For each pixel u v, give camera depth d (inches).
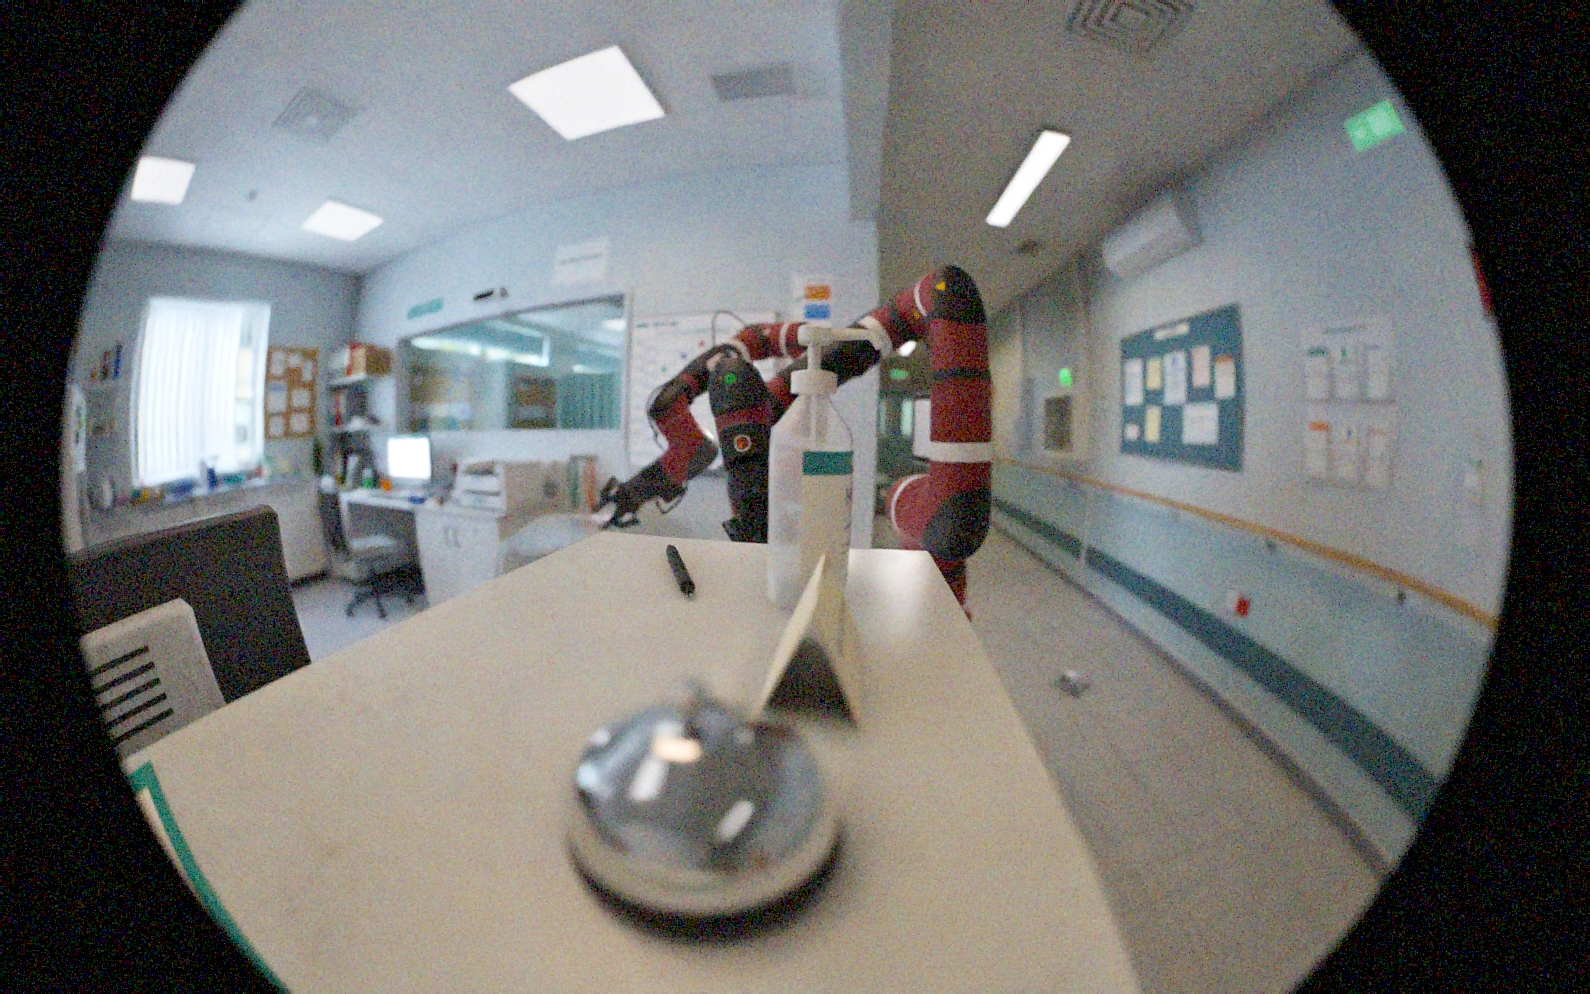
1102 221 90.99
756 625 10.92
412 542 115.26
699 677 8.33
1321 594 32.03
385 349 106.34
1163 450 82.08
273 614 6.17
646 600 12.14
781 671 6.85
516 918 2.47
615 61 48.03
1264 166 32.18
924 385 376.23
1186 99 34.84
